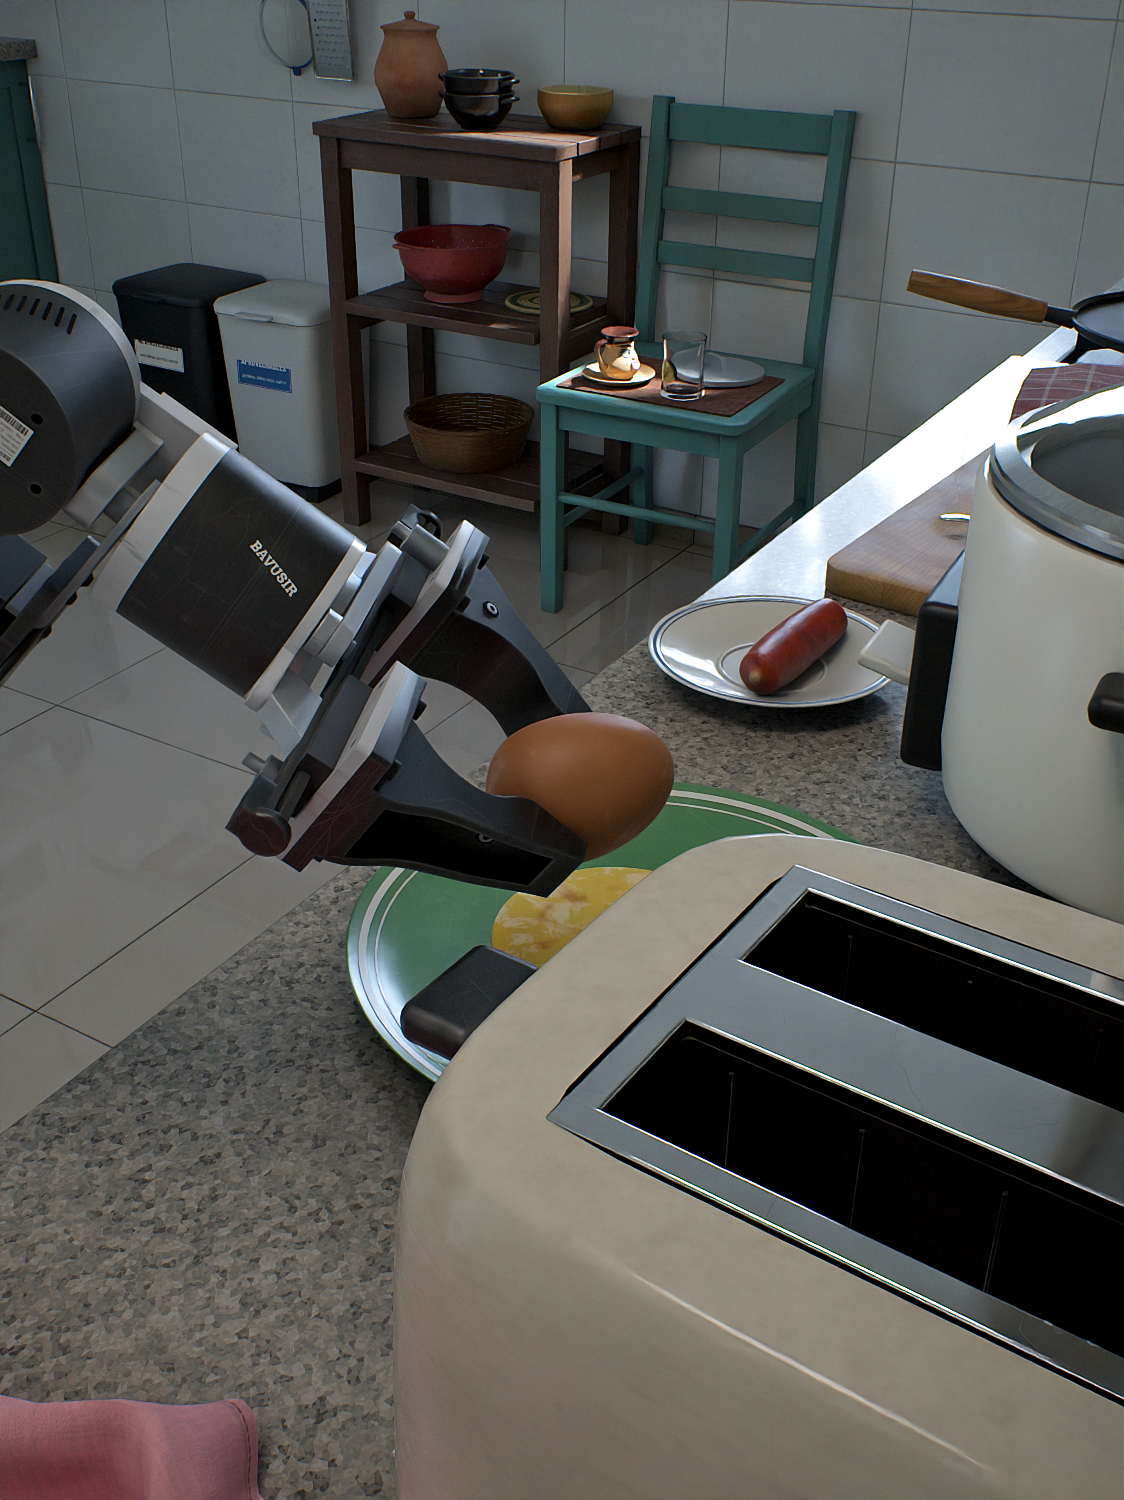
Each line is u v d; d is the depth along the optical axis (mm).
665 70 2990
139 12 3580
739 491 2780
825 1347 250
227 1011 616
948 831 735
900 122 2805
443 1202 292
